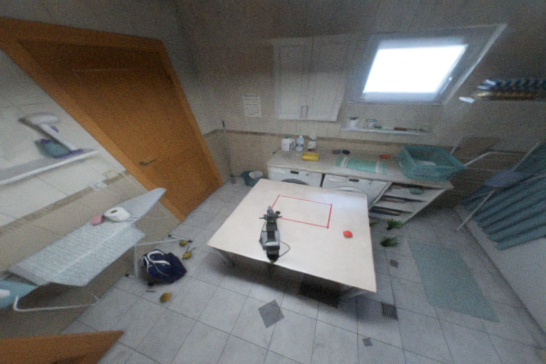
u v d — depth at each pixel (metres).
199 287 1.508
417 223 2.076
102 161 1.238
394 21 1.159
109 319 1.325
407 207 1.863
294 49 1.227
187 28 1.524
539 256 1.321
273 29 1.366
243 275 1.589
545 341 1.172
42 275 0.887
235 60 1.617
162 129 1.621
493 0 0.994
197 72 1.808
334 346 1.172
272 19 1.322
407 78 1.438
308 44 1.178
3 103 0.816
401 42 1.268
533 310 1.273
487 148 1.545
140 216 1.250
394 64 1.393
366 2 1.129
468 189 1.998
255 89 1.778
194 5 1.386
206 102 2.043
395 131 1.595
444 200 2.219
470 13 1.050
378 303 1.380
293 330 1.248
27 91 0.869
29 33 0.827
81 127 1.089
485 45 1.173
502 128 1.455
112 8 1.081
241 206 1.503
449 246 1.803
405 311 1.331
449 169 1.354
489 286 1.470
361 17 1.187
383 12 1.142
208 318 1.318
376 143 1.871
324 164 1.788
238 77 1.732
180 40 1.547
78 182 1.145
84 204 1.206
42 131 0.947
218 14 1.388
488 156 1.658
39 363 0.840
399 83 1.479
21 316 1.058
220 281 1.548
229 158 2.565
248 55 1.556
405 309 1.343
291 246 1.154
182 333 1.245
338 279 0.968
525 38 1.066
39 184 0.987
